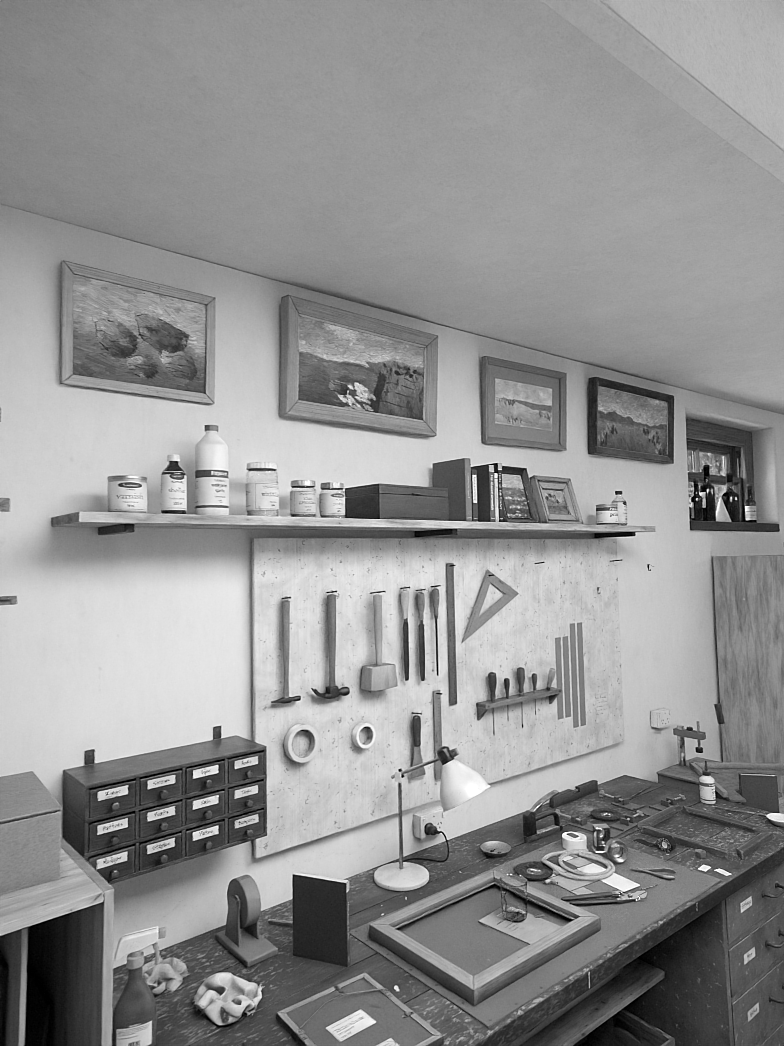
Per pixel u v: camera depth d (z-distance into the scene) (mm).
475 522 2380
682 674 3605
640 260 2108
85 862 1414
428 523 2243
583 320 2633
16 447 1705
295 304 2166
